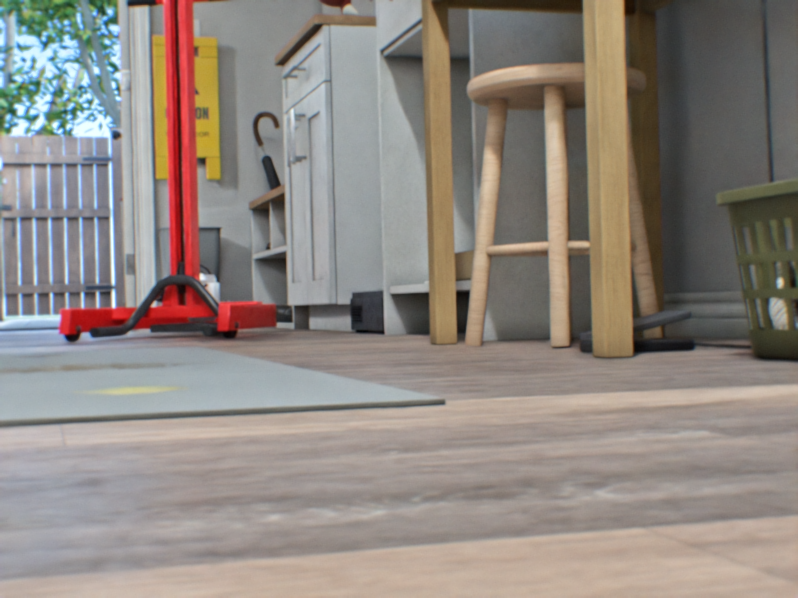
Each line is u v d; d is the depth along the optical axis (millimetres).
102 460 645
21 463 641
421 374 1345
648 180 2382
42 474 596
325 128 3525
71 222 11649
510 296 2439
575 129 2482
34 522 460
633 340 1769
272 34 5268
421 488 519
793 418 768
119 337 3615
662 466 567
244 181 5226
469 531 419
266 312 3389
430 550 388
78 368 1580
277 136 5268
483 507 467
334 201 3527
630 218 2081
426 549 390
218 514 467
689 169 2369
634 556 371
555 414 836
